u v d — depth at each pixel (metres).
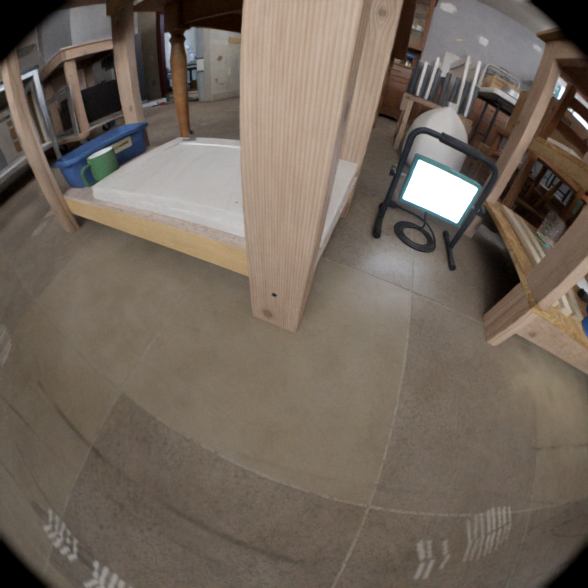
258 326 0.418
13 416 0.204
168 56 3.358
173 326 0.396
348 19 0.071
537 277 0.314
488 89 0.769
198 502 0.235
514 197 0.644
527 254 0.413
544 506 0.185
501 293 0.559
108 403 0.293
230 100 2.183
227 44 1.677
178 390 0.332
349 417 0.338
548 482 0.221
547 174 1.886
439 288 0.528
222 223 0.337
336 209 0.355
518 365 0.413
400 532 0.222
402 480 0.277
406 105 1.018
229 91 2.309
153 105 2.471
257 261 0.299
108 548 0.142
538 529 0.152
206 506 0.233
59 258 0.461
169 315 0.409
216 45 1.566
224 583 0.157
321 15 0.072
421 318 0.466
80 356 0.326
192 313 0.417
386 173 0.937
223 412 0.323
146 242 0.519
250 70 0.118
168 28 0.354
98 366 0.325
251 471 0.276
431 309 0.484
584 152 0.297
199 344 0.384
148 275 0.458
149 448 0.268
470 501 0.240
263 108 0.143
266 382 0.360
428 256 0.598
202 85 2.001
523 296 0.351
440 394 0.367
